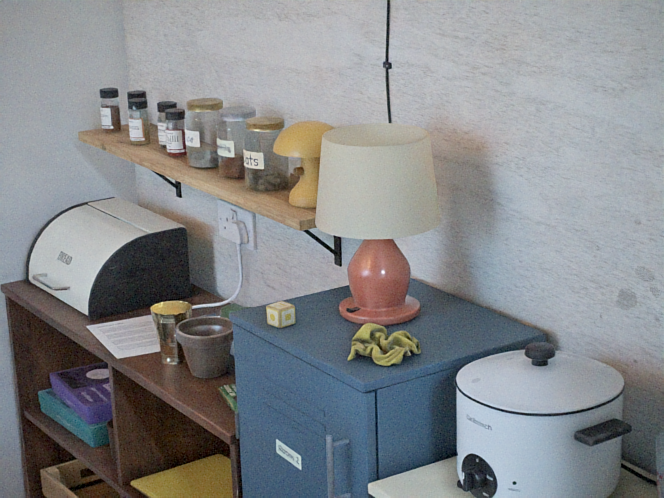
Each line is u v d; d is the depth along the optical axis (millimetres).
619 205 2182
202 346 2776
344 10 2671
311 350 2312
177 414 3127
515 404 2038
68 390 3371
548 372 2091
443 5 2429
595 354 2298
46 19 3335
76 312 3208
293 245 3002
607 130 2169
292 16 2821
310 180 2696
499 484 2081
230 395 2694
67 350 3530
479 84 2394
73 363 3548
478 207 2465
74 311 3214
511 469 2062
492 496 2092
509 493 2076
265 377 2436
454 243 2543
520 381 2077
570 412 2023
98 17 3400
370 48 2628
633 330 2214
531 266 2382
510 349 2317
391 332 2376
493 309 2490
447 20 2428
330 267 2900
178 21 3209
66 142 3440
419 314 2451
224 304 3227
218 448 3207
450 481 2210
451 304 2493
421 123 2549
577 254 2283
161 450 3129
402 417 2236
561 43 2212
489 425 2063
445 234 2559
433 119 2517
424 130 2386
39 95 3374
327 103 2783
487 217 2451
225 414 2663
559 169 2276
